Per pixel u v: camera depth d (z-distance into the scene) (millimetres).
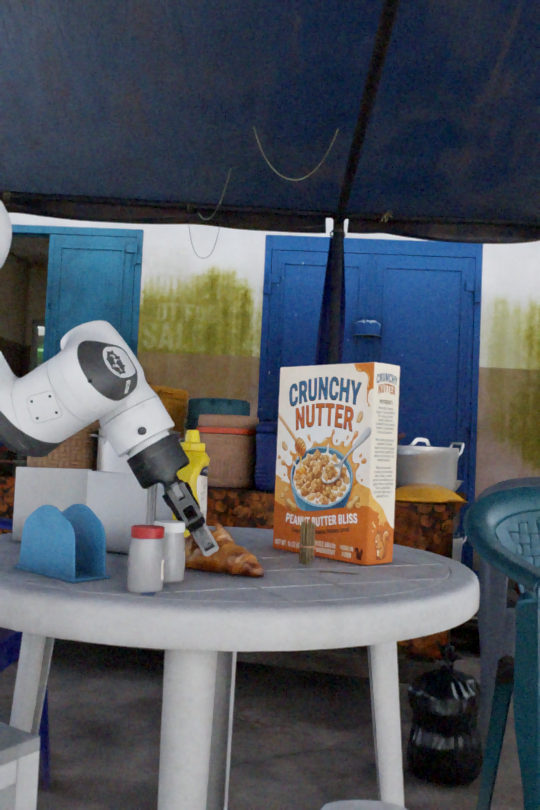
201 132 3196
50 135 3253
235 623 804
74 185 3678
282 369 1297
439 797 1972
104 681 2783
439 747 2012
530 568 1520
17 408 944
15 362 8017
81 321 4391
